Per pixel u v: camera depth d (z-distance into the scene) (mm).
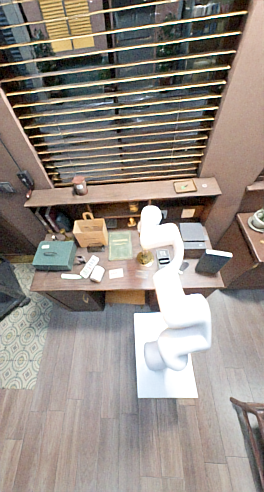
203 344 526
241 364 1430
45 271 1178
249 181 1102
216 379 1394
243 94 732
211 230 1548
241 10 591
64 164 1057
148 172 1081
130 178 1124
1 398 1459
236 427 1241
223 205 1284
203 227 1251
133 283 1074
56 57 671
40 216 1185
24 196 1229
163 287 524
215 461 1166
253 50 625
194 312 487
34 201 1105
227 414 1281
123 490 1137
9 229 1539
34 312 1823
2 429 1353
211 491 1102
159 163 1046
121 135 916
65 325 1724
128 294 1584
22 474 1217
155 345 694
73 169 1097
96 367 1512
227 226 1496
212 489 1106
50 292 1169
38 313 1813
